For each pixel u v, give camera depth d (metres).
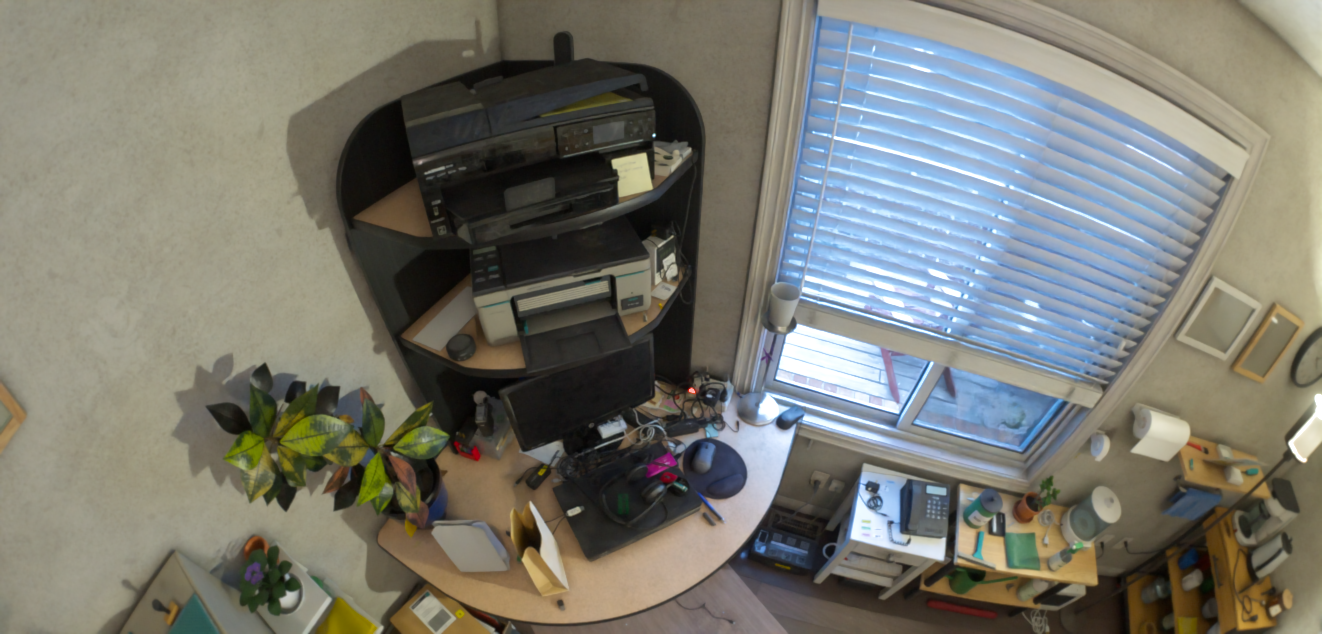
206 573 0.568
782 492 2.050
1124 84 0.617
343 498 0.852
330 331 0.943
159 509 0.492
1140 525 1.305
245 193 0.642
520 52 1.199
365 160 0.844
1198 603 0.932
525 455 1.457
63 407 0.289
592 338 1.091
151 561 0.447
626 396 1.483
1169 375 0.937
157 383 0.506
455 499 1.306
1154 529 1.278
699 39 1.016
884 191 1.090
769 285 1.380
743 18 0.947
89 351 0.351
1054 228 0.933
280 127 0.673
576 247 1.105
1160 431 0.937
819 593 1.763
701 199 1.220
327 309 0.922
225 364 0.667
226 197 0.602
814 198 1.169
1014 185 0.935
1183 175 0.659
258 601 0.591
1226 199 0.600
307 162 0.766
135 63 0.321
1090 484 1.313
